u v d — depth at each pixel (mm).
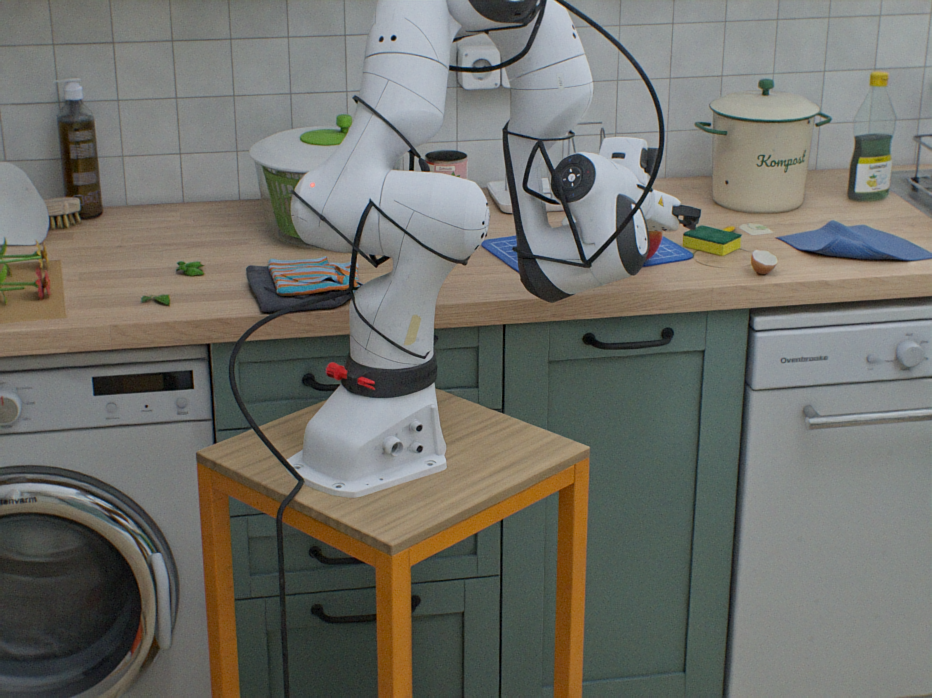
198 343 2458
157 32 2862
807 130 2885
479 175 3062
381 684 2090
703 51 3050
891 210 2939
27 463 2530
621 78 3041
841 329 2645
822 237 2793
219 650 2334
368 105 2090
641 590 2794
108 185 2946
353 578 2677
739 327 2632
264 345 2499
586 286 2294
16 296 2530
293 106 2952
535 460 2212
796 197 2928
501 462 2206
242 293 2545
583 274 2273
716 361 2647
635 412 2665
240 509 2595
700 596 2811
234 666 2361
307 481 2141
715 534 2769
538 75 2211
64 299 2520
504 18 2136
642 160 2373
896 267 2657
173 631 2684
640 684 2857
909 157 3205
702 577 2797
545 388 2611
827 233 2808
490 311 2523
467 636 2757
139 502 2588
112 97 2889
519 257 2309
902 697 2950
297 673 2734
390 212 2062
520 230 2305
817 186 3077
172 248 2744
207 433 2565
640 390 2651
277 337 2477
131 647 2635
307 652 2723
